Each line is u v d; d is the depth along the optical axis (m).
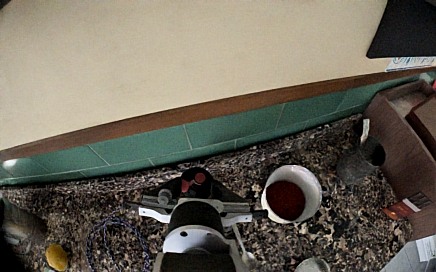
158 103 0.250
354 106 0.470
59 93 0.173
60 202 0.323
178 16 0.169
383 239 0.278
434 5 0.112
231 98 0.283
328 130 0.459
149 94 0.233
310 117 0.420
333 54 0.277
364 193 0.378
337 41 0.256
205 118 0.293
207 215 0.143
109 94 0.209
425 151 0.282
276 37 0.224
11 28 0.083
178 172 0.375
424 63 0.439
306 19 0.212
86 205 0.338
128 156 0.323
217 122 0.324
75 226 0.290
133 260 0.270
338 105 0.424
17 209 0.186
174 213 0.150
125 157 0.322
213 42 0.206
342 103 0.424
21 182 0.267
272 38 0.224
